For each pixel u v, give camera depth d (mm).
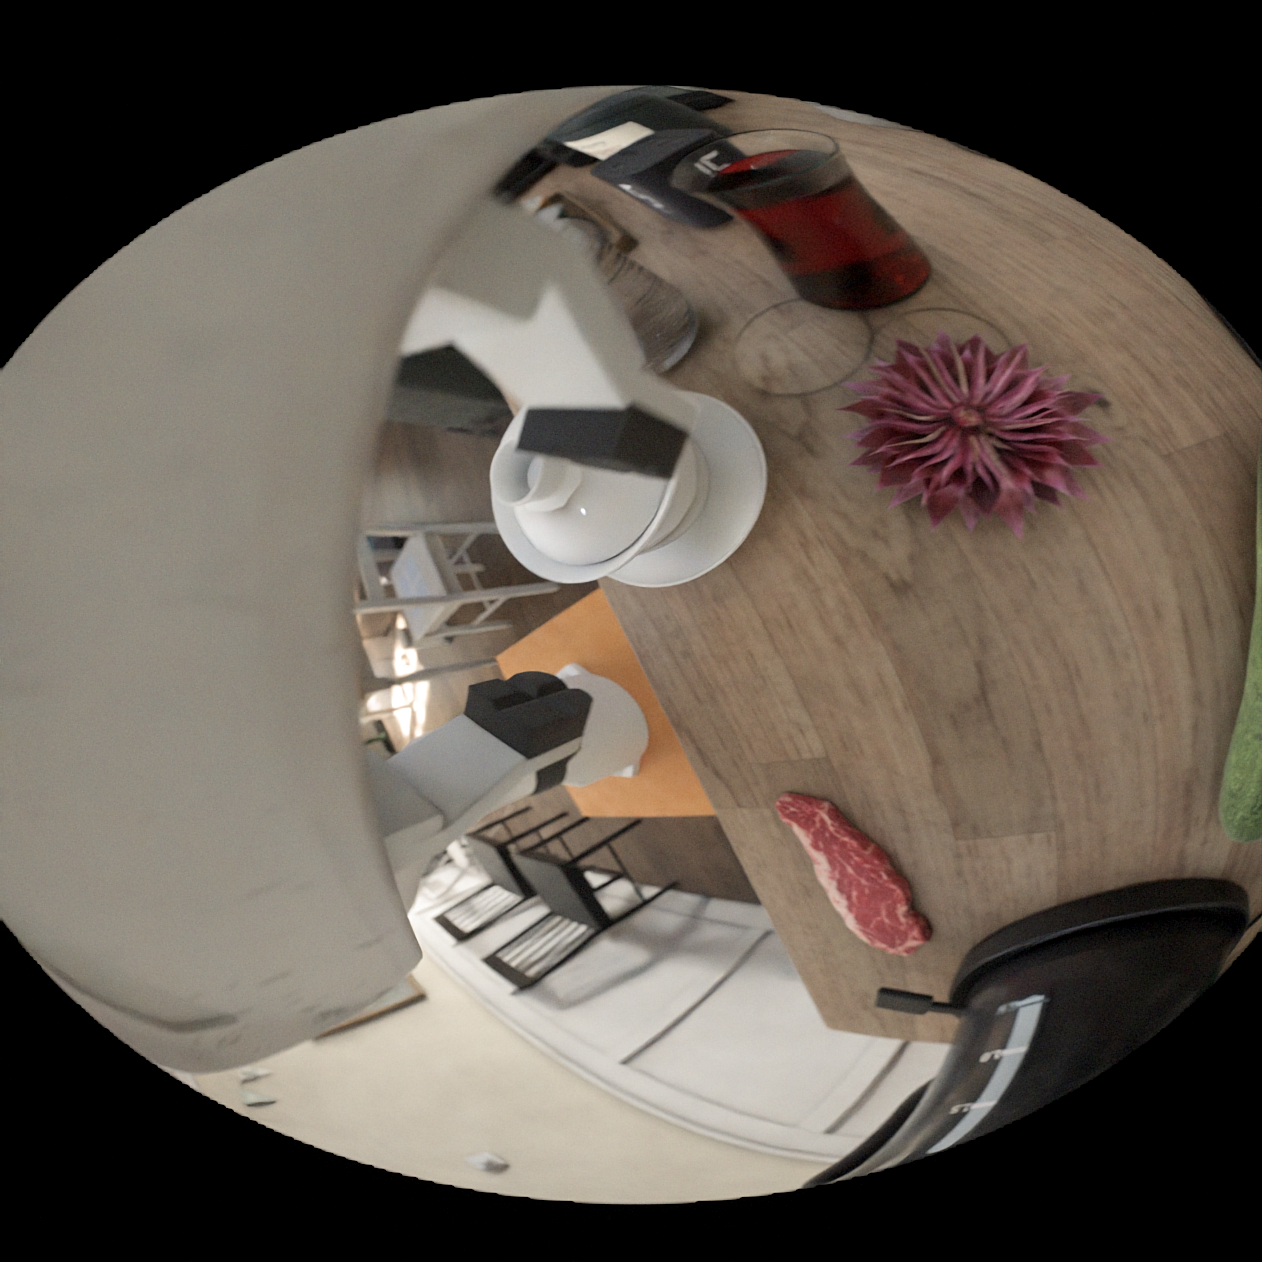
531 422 51
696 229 130
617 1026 855
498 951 1376
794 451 152
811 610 168
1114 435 76
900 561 140
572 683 478
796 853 199
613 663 476
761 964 1037
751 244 120
